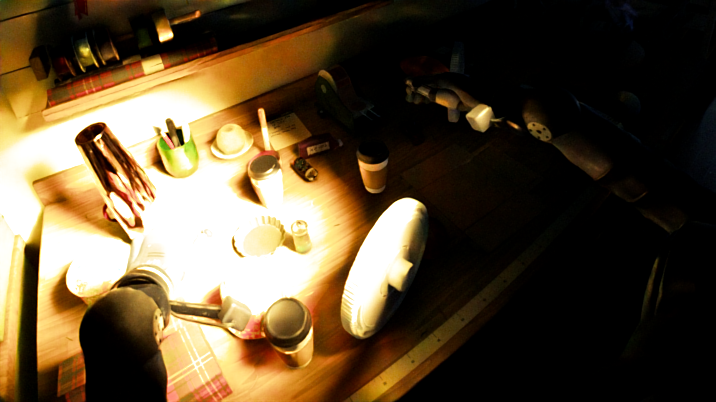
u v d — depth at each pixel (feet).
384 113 3.385
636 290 3.889
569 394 3.075
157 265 1.292
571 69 3.436
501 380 2.757
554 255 1.900
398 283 1.575
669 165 1.226
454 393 2.143
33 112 2.511
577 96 3.165
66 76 2.486
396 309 1.760
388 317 1.720
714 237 0.538
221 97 3.344
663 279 0.529
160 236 1.445
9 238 2.529
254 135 3.318
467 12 4.740
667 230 1.203
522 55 3.998
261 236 2.306
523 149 2.708
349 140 3.101
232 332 1.754
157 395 0.855
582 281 3.231
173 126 2.885
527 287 1.798
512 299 1.730
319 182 2.701
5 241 2.447
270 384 1.506
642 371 0.411
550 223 2.091
